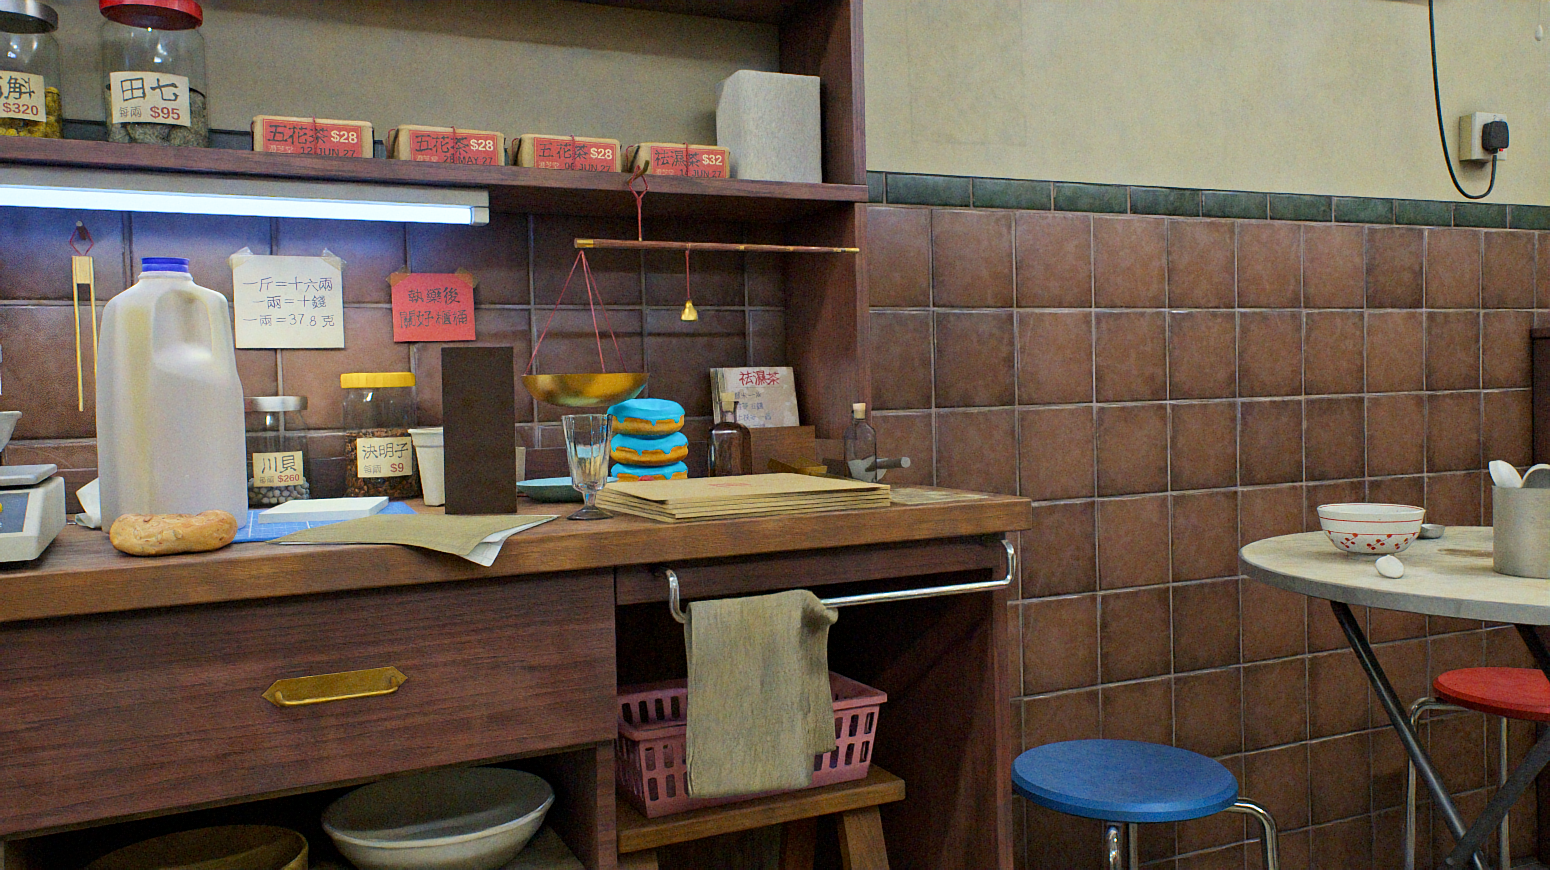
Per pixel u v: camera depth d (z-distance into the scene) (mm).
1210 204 2160
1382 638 2359
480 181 1408
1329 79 2272
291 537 1092
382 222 1576
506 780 1346
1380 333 2342
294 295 1529
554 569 1111
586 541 1123
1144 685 2119
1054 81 2014
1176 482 2141
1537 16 2504
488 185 1420
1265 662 2238
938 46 1920
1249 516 2213
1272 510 2236
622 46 1705
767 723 1153
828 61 1666
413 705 1083
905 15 1894
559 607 1136
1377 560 1535
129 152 1261
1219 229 2170
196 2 1484
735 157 1641
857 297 1620
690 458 1740
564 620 1138
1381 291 2341
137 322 1126
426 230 1599
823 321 1705
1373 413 2338
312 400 1545
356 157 1352
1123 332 2085
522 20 1647
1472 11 2425
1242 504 2206
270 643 1033
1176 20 2119
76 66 1434
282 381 1532
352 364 1564
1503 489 1522
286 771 1041
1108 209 2067
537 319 1662
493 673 1111
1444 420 2419
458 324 1613
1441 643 2427
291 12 1528
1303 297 2260
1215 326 2170
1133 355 2095
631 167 1587
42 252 1422
